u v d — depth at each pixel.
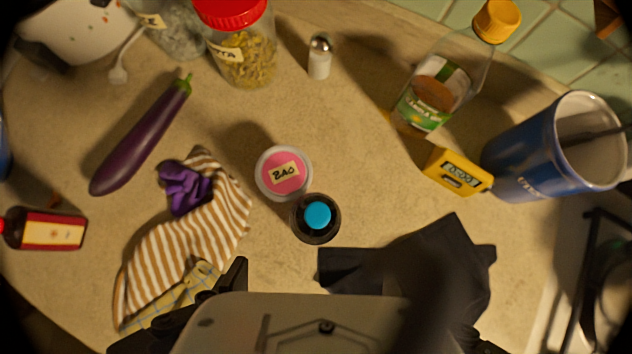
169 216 0.418
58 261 0.393
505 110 0.486
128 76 0.463
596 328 0.399
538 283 0.424
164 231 0.401
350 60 0.490
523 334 0.406
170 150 0.440
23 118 0.437
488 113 0.483
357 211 0.435
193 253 0.395
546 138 0.314
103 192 0.380
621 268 0.381
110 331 0.377
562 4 0.297
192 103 0.458
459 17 0.386
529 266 0.430
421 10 0.404
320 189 0.439
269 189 0.368
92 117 0.444
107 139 0.438
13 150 0.424
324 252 0.416
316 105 0.468
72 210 0.411
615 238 0.476
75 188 0.418
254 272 0.408
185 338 0.091
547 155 0.319
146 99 0.456
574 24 0.311
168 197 0.424
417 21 0.409
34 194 0.412
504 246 0.435
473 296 0.390
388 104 0.476
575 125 0.371
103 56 0.452
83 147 0.433
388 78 0.486
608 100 0.381
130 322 0.369
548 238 0.441
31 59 0.395
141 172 0.430
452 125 0.474
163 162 0.435
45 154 0.427
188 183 0.401
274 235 0.421
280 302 0.114
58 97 0.449
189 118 0.452
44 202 0.410
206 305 0.110
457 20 0.393
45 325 1.144
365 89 0.479
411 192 0.445
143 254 0.383
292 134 0.456
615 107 0.384
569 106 0.349
